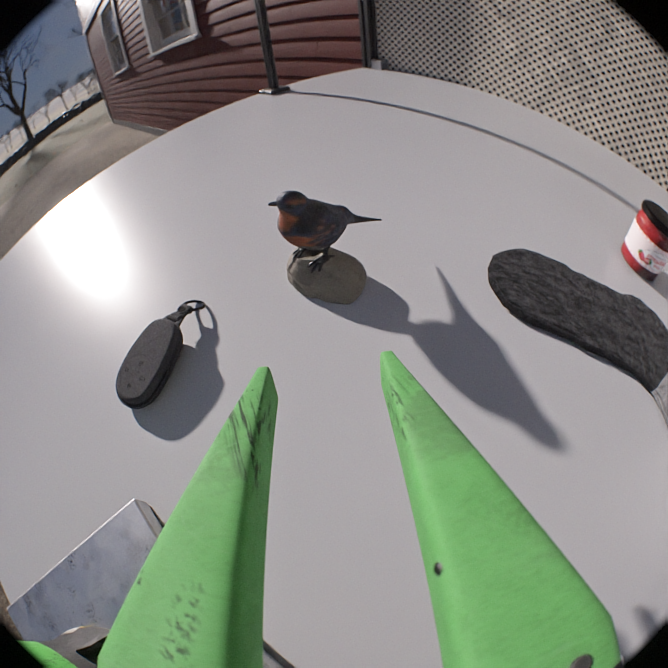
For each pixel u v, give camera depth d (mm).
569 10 263
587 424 183
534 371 212
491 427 194
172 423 213
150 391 212
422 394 81
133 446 203
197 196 381
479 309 246
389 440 197
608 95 379
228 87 1538
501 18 424
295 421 209
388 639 126
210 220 343
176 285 289
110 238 359
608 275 258
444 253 283
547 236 293
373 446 196
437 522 51
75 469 191
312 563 158
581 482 161
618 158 457
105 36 2136
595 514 146
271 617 138
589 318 223
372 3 602
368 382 220
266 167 403
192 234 332
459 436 67
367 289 265
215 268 296
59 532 158
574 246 283
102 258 336
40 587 112
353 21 762
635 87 295
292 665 117
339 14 758
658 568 97
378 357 230
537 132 479
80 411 221
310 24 870
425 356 227
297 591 148
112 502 178
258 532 61
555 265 259
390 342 236
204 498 60
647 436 165
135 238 347
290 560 159
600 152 459
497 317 240
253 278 283
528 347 223
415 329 240
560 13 291
